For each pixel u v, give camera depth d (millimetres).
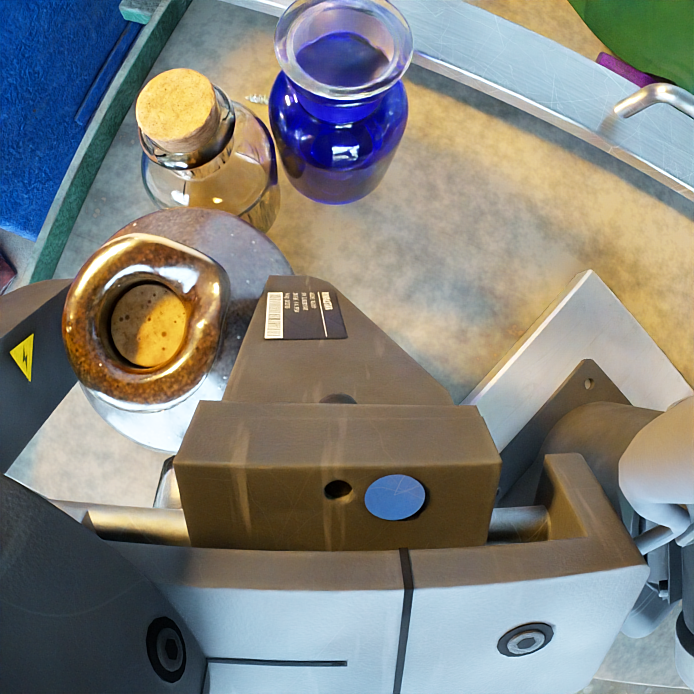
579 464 63
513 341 269
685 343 277
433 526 57
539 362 253
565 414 248
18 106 291
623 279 276
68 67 324
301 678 52
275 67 266
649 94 217
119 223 256
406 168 269
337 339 97
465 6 240
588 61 244
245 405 63
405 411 63
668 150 245
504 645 50
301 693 53
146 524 59
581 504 56
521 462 246
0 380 93
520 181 273
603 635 52
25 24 256
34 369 107
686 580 136
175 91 152
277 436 57
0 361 93
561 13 281
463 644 50
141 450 253
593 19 280
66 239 251
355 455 55
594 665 55
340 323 103
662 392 257
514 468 246
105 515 59
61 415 250
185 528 59
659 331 276
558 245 273
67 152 375
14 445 97
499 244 271
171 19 252
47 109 324
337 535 57
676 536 124
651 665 269
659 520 83
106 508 60
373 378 84
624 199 278
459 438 58
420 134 270
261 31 266
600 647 53
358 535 57
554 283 272
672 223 280
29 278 231
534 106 243
